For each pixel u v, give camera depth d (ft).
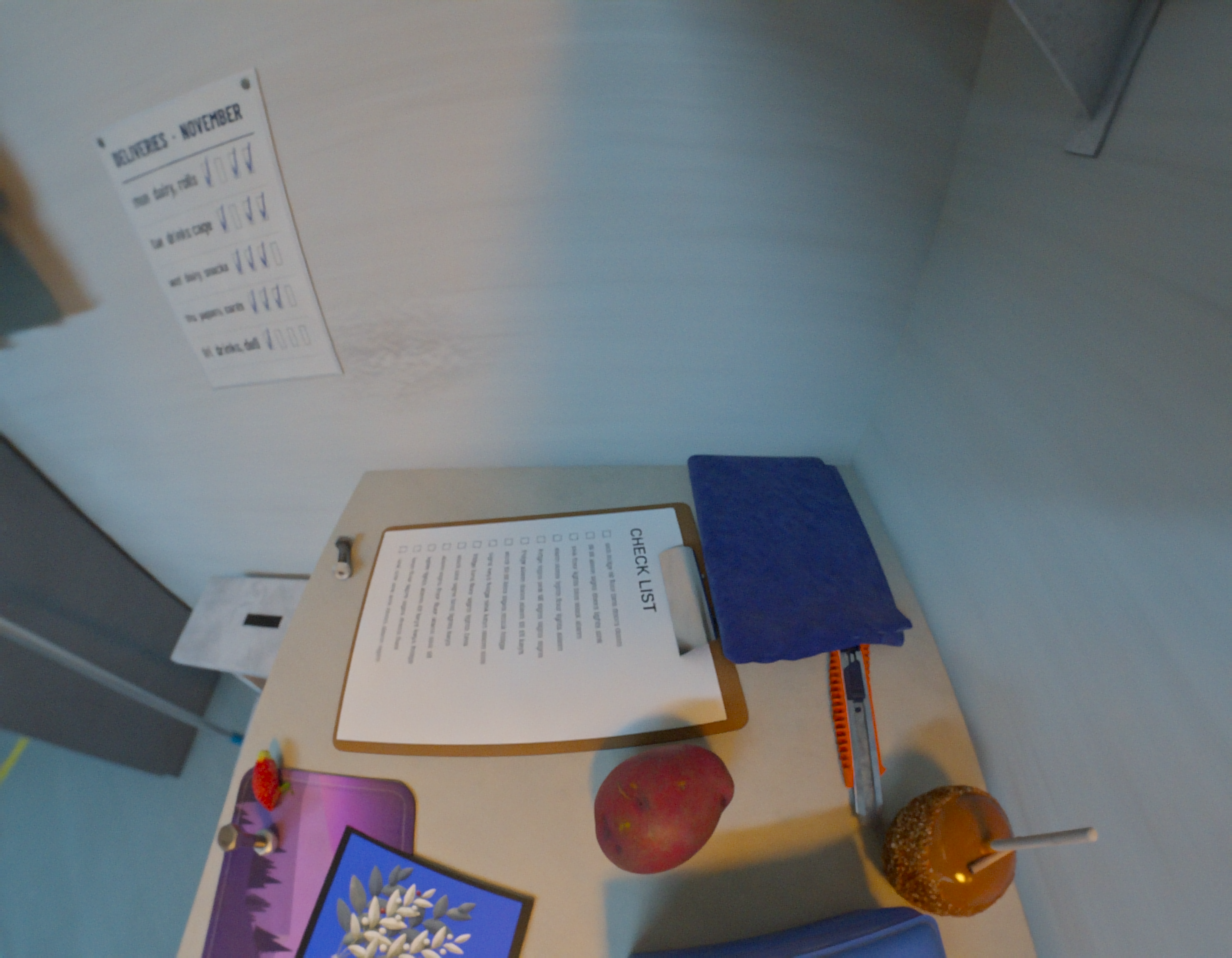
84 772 1.976
